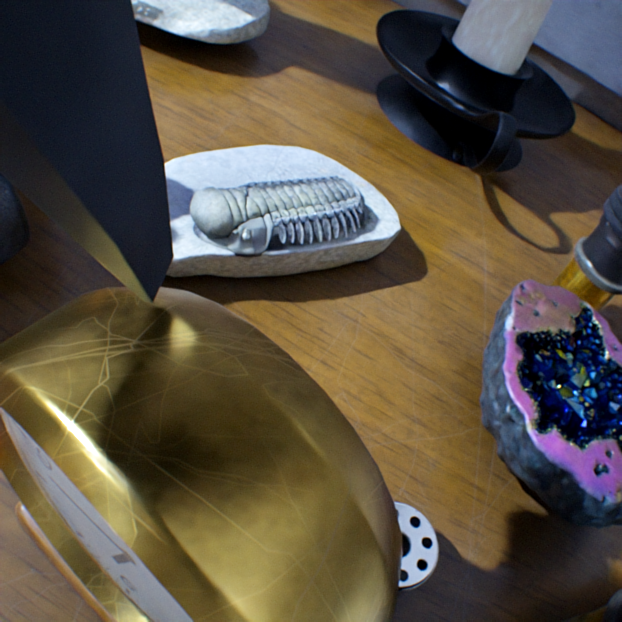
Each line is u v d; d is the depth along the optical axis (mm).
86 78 67
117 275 83
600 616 157
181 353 83
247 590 70
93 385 77
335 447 86
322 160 275
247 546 71
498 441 205
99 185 71
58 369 78
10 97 55
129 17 75
